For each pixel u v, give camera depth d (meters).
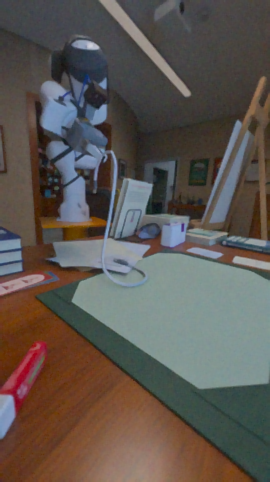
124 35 2.182
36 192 2.716
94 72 0.435
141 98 3.517
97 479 0.108
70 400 0.148
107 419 0.137
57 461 0.114
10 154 2.484
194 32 2.091
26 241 2.801
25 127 2.499
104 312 0.258
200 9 1.839
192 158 4.666
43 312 0.256
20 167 2.567
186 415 0.140
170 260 0.503
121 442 0.124
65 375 0.168
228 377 0.172
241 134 1.021
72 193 0.917
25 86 2.408
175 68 2.673
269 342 0.220
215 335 0.226
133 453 0.119
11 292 0.297
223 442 0.125
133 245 0.647
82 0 1.820
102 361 0.185
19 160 2.544
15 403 0.133
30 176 2.648
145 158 5.576
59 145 0.841
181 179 4.929
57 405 0.144
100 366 0.179
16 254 0.373
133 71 2.787
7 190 2.555
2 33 2.200
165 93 3.308
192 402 0.149
